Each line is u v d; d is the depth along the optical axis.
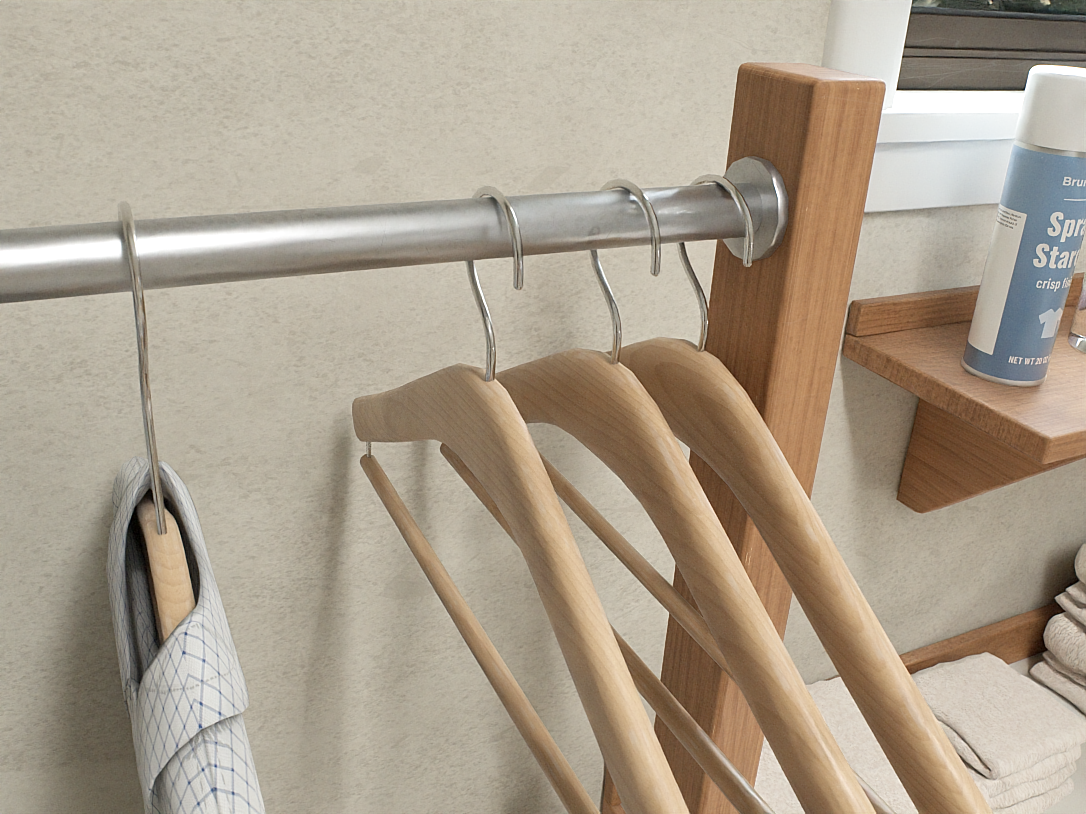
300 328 0.661
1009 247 0.755
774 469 0.440
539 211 0.410
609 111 0.695
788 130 0.441
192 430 0.656
